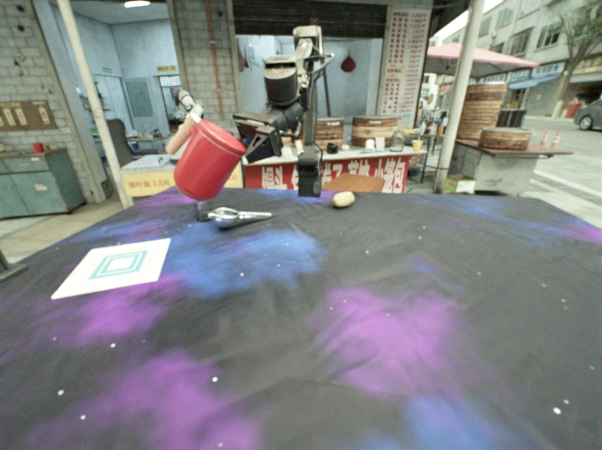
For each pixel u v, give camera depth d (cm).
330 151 256.3
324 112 650.7
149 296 51.8
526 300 48.2
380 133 281.0
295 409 31.9
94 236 77.1
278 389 34.2
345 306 48.1
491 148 312.5
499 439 28.4
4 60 287.0
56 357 39.3
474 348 39.1
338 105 638.2
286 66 44.7
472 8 254.9
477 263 59.7
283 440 28.9
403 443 28.4
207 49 323.7
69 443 28.9
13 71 292.5
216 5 307.5
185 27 309.9
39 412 32.0
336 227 79.0
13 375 36.6
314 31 76.4
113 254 67.0
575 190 373.3
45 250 69.9
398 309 47.0
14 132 316.2
